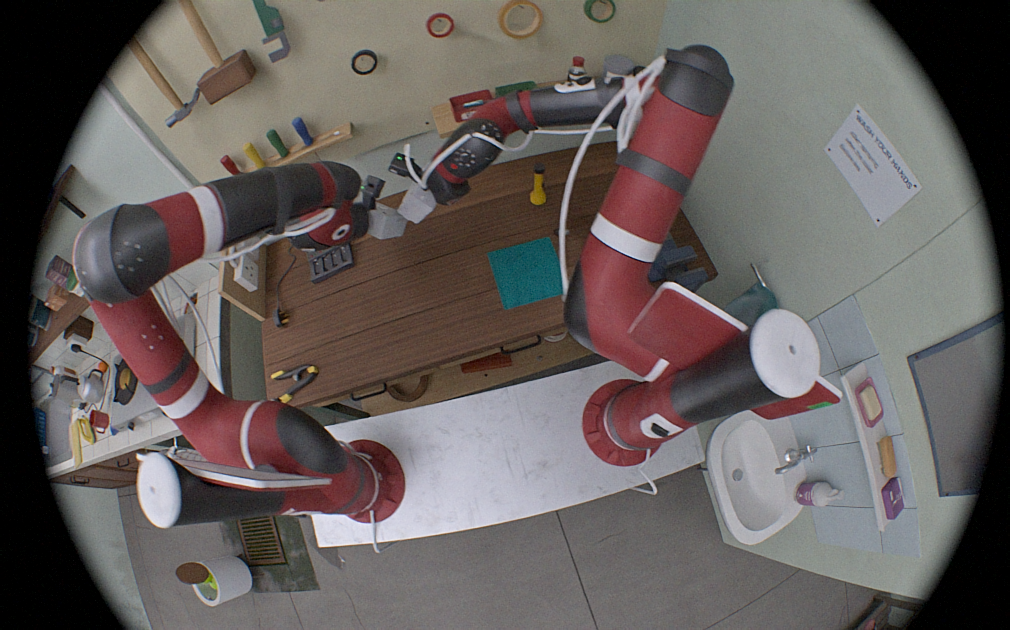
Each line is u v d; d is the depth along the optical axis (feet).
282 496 1.415
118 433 2.877
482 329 3.137
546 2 2.025
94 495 4.229
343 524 2.550
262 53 1.642
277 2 1.347
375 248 3.429
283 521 5.161
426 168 2.210
